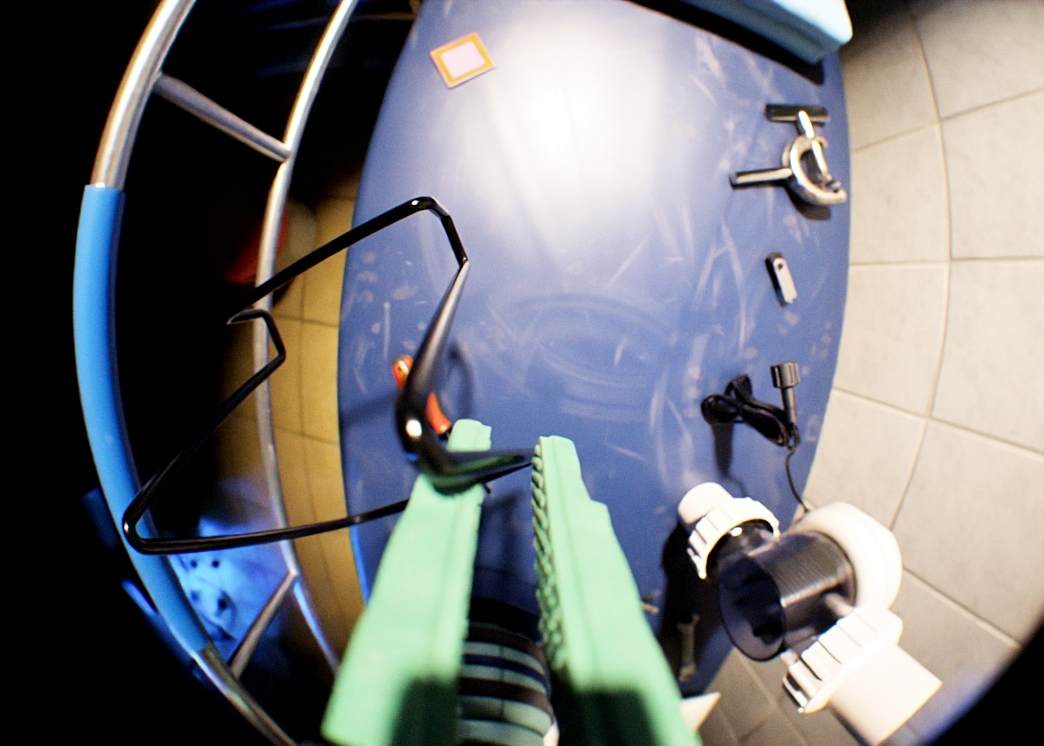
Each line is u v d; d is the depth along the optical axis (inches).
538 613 10.75
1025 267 7.74
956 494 9.34
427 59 10.65
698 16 12.72
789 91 13.75
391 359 11.07
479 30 10.92
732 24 13.10
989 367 9.30
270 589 34.78
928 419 12.20
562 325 12.27
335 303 37.91
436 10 10.49
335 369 38.21
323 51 7.76
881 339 16.13
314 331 37.36
